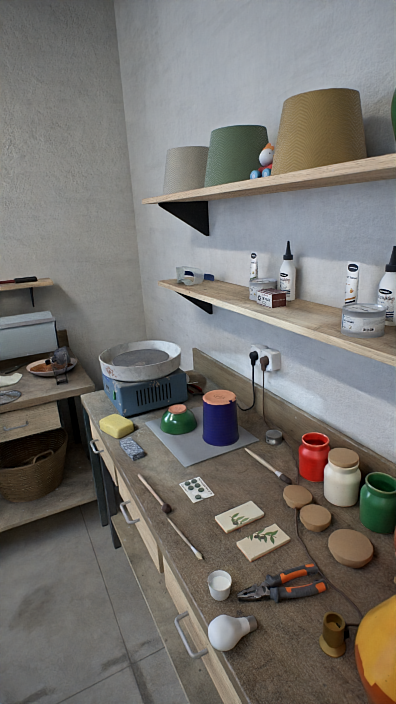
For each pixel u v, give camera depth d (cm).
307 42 110.9
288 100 91.1
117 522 205.4
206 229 179.6
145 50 204.1
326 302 123.2
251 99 136.9
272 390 159.1
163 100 196.6
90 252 260.2
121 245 267.9
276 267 142.0
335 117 86.4
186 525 107.3
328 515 103.9
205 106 163.6
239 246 160.7
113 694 150.6
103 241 262.0
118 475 146.4
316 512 105.2
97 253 262.3
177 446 143.5
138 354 181.8
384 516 98.4
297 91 117.6
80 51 228.6
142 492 121.2
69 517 242.3
